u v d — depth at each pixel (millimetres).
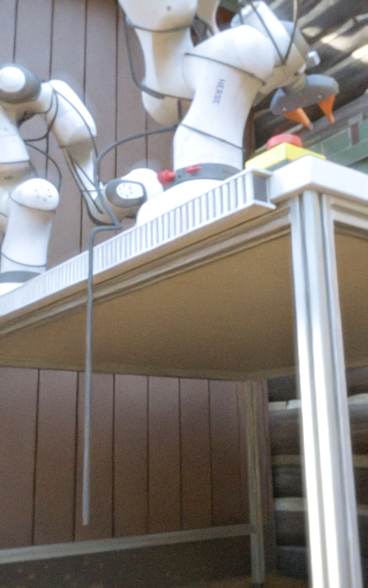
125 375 2242
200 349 1747
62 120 1680
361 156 2297
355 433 2236
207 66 1036
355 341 1655
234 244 756
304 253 670
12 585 1864
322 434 611
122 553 2084
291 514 2478
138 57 2593
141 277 909
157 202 954
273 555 2440
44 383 2062
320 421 615
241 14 1173
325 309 641
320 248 657
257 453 2252
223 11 2758
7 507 1911
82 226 2269
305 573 2284
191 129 1040
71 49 2407
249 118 2908
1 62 2221
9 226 1627
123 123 2476
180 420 2338
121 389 2221
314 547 601
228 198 713
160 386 2316
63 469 2037
